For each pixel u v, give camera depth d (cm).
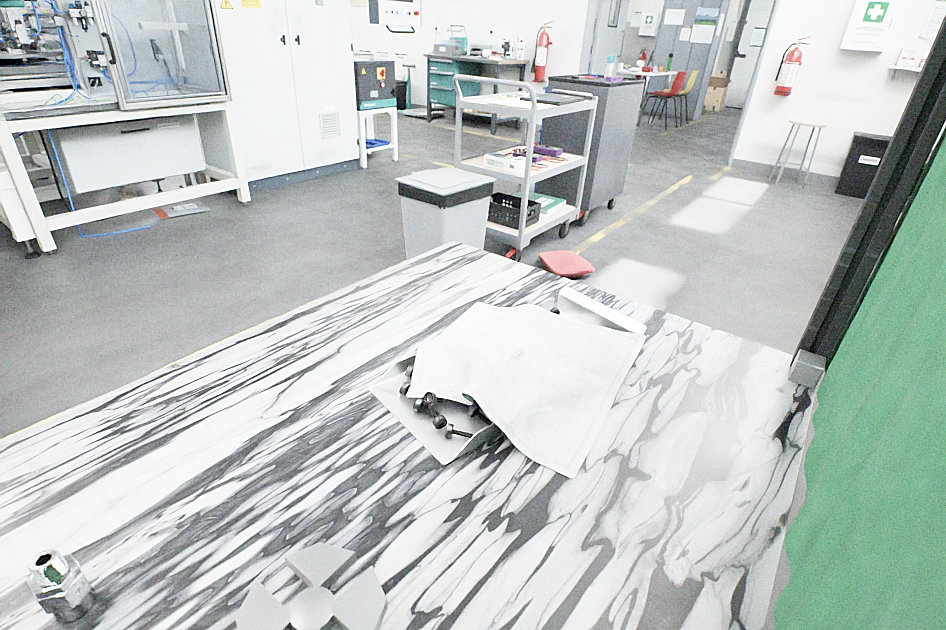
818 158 485.2
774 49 472.2
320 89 388.2
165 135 315.6
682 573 44.5
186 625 38.6
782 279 285.1
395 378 67.1
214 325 214.1
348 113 417.6
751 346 78.6
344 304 84.0
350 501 49.7
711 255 311.3
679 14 773.6
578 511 50.0
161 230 304.1
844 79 449.2
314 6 359.8
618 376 68.3
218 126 345.6
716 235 343.9
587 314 80.9
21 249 271.7
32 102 279.9
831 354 72.9
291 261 273.8
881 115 443.2
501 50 625.5
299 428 58.2
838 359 64.2
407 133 606.5
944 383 27.2
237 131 325.1
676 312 244.2
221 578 42.1
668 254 309.0
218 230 308.1
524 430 58.0
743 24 956.5
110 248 278.0
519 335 74.7
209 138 359.5
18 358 187.0
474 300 87.4
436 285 91.7
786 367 74.0
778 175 471.9
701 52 776.7
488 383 60.2
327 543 45.5
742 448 58.7
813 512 43.5
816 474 51.8
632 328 75.0
